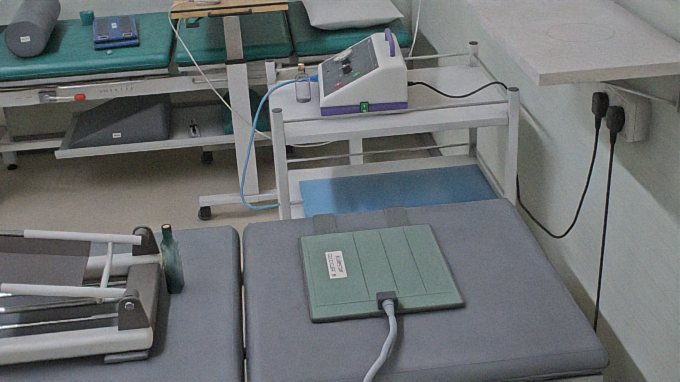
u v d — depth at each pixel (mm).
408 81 2324
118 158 4128
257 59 3426
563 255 2312
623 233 1904
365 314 1762
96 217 3602
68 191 3836
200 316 1805
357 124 2247
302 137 2203
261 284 1902
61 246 1840
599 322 2099
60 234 1846
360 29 3517
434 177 2553
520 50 1574
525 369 1629
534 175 2495
